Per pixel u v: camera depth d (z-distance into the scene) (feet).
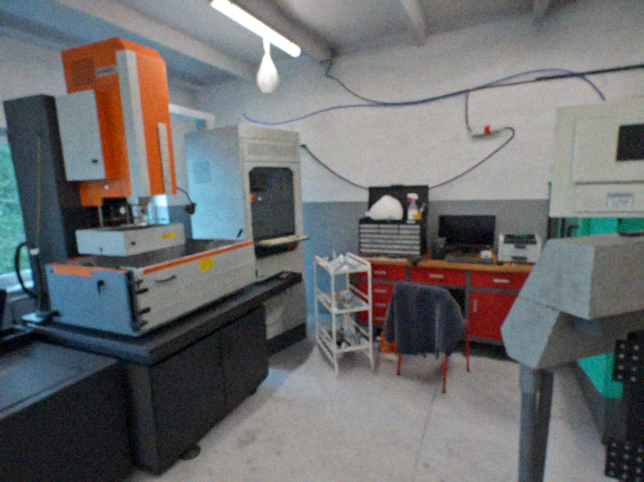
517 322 4.484
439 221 12.037
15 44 10.146
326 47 12.755
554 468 6.840
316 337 11.765
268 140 10.744
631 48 10.038
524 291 4.350
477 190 12.074
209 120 10.977
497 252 12.121
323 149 14.007
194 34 11.215
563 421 8.113
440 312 8.875
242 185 10.195
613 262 3.658
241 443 7.732
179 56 12.899
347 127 13.499
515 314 4.502
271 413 8.693
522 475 4.668
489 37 11.293
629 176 3.918
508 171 11.633
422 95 12.303
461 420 8.229
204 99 15.839
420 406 8.771
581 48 10.456
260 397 9.356
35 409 5.212
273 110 14.601
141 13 9.778
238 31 11.184
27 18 9.746
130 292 6.545
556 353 4.293
